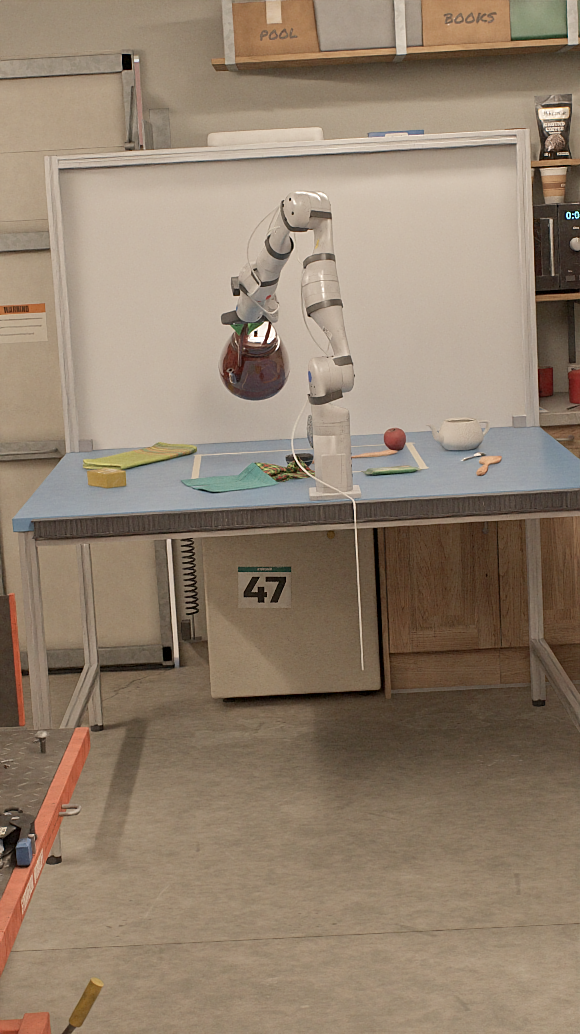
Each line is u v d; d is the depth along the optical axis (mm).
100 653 6509
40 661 4532
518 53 6115
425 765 5258
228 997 3782
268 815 4901
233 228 5588
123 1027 3669
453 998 3717
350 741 5533
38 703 4558
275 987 3817
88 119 6233
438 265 5614
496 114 6238
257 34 5888
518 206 5573
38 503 4679
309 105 6237
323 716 5820
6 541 6477
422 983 3797
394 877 4401
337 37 5874
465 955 3925
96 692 5770
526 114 6237
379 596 6033
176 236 5590
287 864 4528
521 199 5545
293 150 5513
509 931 4040
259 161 5556
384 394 5677
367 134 6117
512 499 4439
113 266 5602
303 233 5593
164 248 5595
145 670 6535
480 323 5645
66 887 4455
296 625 5906
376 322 5640
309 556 5868
